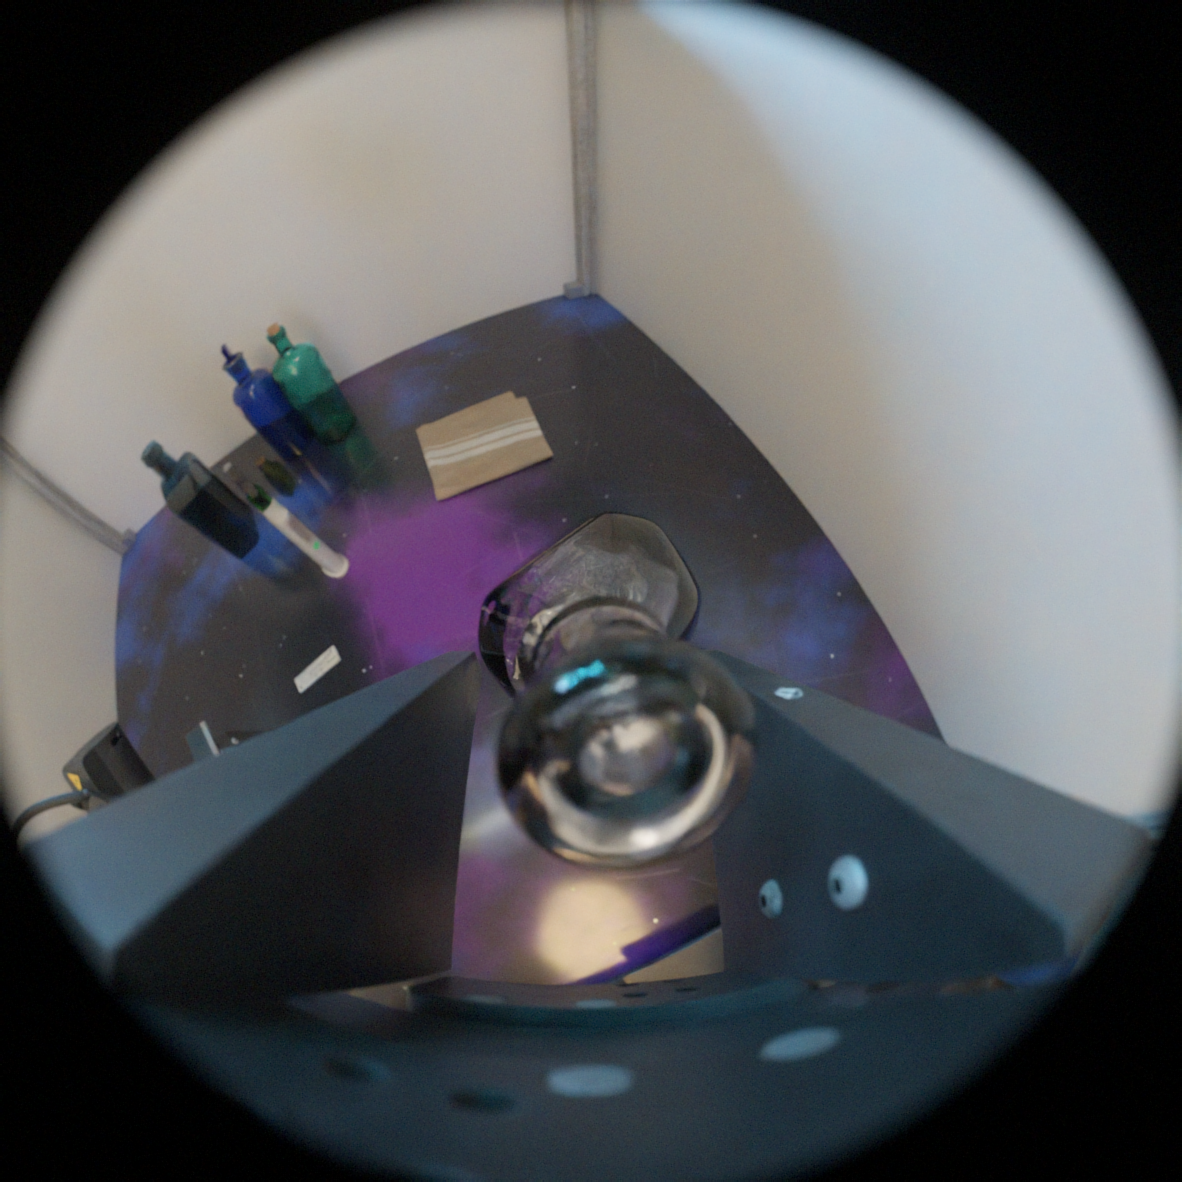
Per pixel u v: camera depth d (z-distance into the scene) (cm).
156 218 15.1
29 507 22.8
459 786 8.0
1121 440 9.3
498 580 45.8
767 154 21.4
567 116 32.9
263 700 40.9
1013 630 24.9
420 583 45.9
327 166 26.3
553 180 43.9
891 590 40.0
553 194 46.4
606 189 44.2
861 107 10.3
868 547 41.1
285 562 47.5
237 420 52.7
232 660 42.7
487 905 33.7
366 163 29.0
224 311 35.6
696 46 13.6
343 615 44.7
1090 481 13.3
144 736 38.0
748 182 25.9
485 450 51.9
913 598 37.0
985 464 22.6
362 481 51.6
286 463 54.0
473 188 40.5
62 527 32.2
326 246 37.7
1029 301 11.5
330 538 48.5
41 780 16.6
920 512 31.9
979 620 28.8
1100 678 15.4
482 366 59.0
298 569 47.0
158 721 39.1
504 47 18.3
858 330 28.0
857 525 41.4
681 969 28.1
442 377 58.5
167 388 37.9
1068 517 16.3
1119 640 13.2
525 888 34.5
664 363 58.4
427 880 5.6
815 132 15.7
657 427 53.4
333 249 38.8
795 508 48.7
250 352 44.5
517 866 35.3
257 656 42.9
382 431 54.8
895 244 18.7
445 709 7.5
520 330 62.5
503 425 53.4
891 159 12.7
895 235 18.1
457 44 15.8
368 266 44.6
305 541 38.7
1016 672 25.3
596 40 18.6
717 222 33.5
